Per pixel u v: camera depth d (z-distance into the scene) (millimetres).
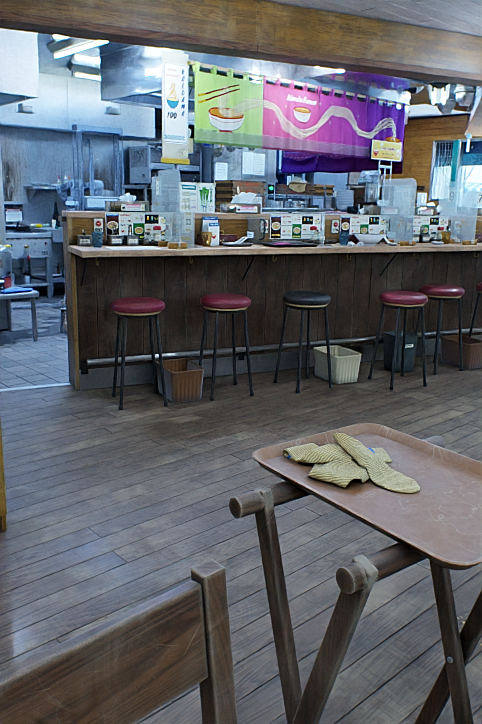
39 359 4831
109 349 4121
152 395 4013
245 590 2031
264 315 4546
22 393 3997
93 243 3996
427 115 9883
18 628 1830
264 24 4399
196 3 4180
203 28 4233
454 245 4709
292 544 2309
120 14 4003
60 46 5597
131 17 4033
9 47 4748
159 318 4217
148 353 4237
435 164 10123
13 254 7284
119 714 631
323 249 4224
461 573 2151
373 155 6771
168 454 3095
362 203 7088
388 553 804
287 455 1084
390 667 1708
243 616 1904
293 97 5930
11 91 4814
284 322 4236
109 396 3975
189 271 4234
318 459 1046
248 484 2788
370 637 1825
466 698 1167
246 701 1582
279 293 4549
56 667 581
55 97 7161
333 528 2429
